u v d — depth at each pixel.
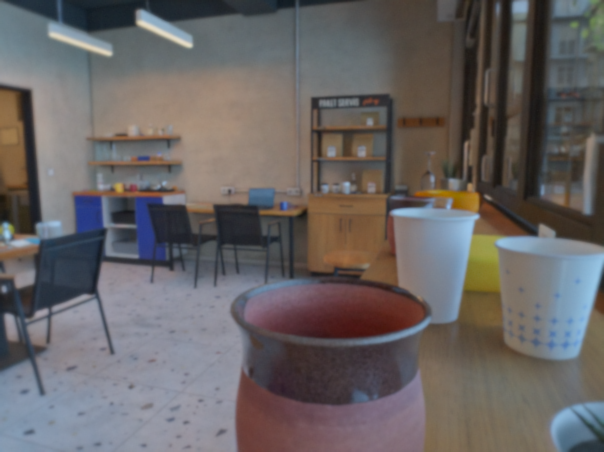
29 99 4.823
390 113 4.578
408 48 4.465
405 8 4.419
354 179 4.705
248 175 5.179
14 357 2.685
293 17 4.764
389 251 0.790
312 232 4.622
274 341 0.150
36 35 4.837
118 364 2.655
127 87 5.496
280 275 4.830
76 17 5.370
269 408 0.160
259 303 0.205
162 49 5.280
